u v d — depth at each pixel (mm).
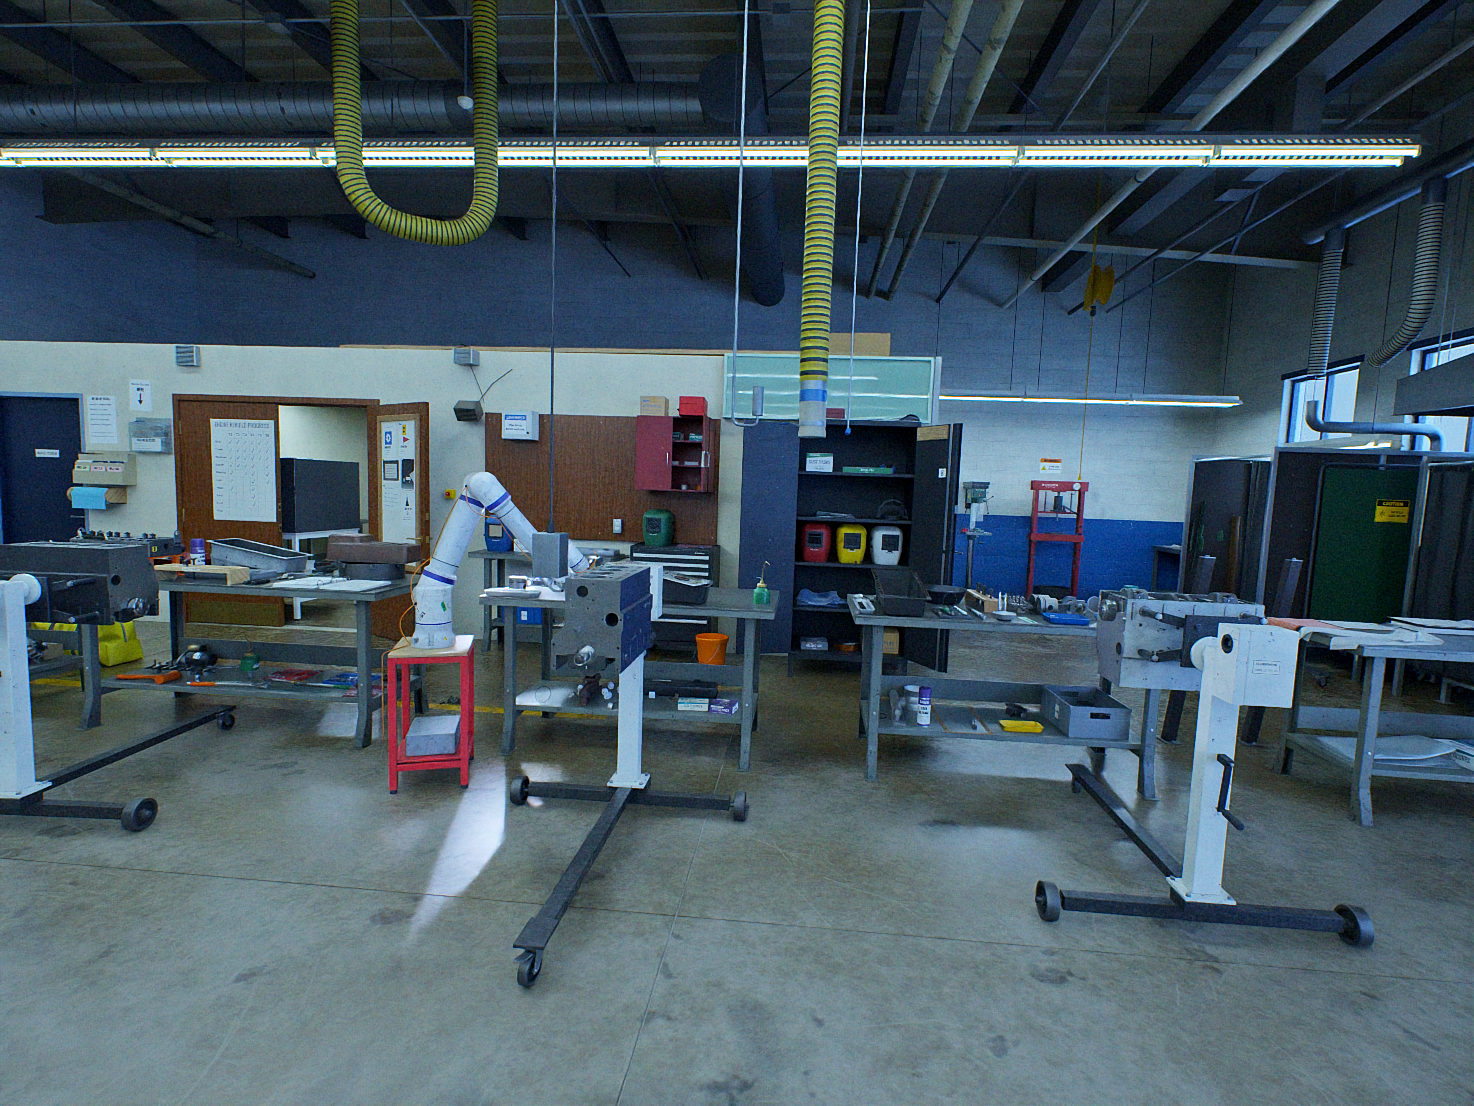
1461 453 5835
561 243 10400
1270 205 7556
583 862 2470
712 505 6124
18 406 6747
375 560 4162
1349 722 3807
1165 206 6914
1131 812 3342
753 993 2050
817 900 2529
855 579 6038
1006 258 9904
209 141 5142
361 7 5829
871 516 5978
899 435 5899
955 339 10059
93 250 9324
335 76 3828
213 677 4145
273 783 3318
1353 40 4376
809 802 3324
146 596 3158
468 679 3633
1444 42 5774
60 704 4302
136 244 9909
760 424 5245
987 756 3999
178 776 3356
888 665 6042
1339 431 6212
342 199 8386
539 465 6220
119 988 1979
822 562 5544
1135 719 4783
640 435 5775
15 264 8424
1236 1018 2021
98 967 2059
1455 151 4795
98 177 7458
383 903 2418
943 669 5051
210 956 2123
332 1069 1736
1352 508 5872
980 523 10261
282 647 4407
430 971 2093
